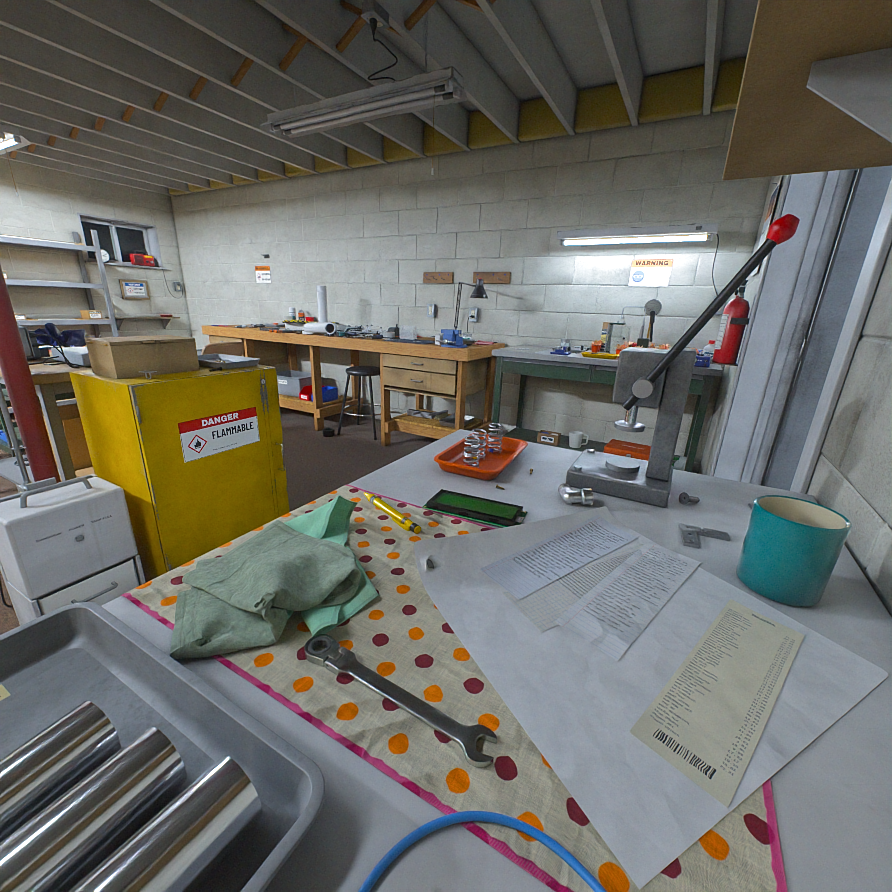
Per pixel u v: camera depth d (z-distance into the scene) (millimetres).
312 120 2378
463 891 222
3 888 188
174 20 2150
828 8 214
